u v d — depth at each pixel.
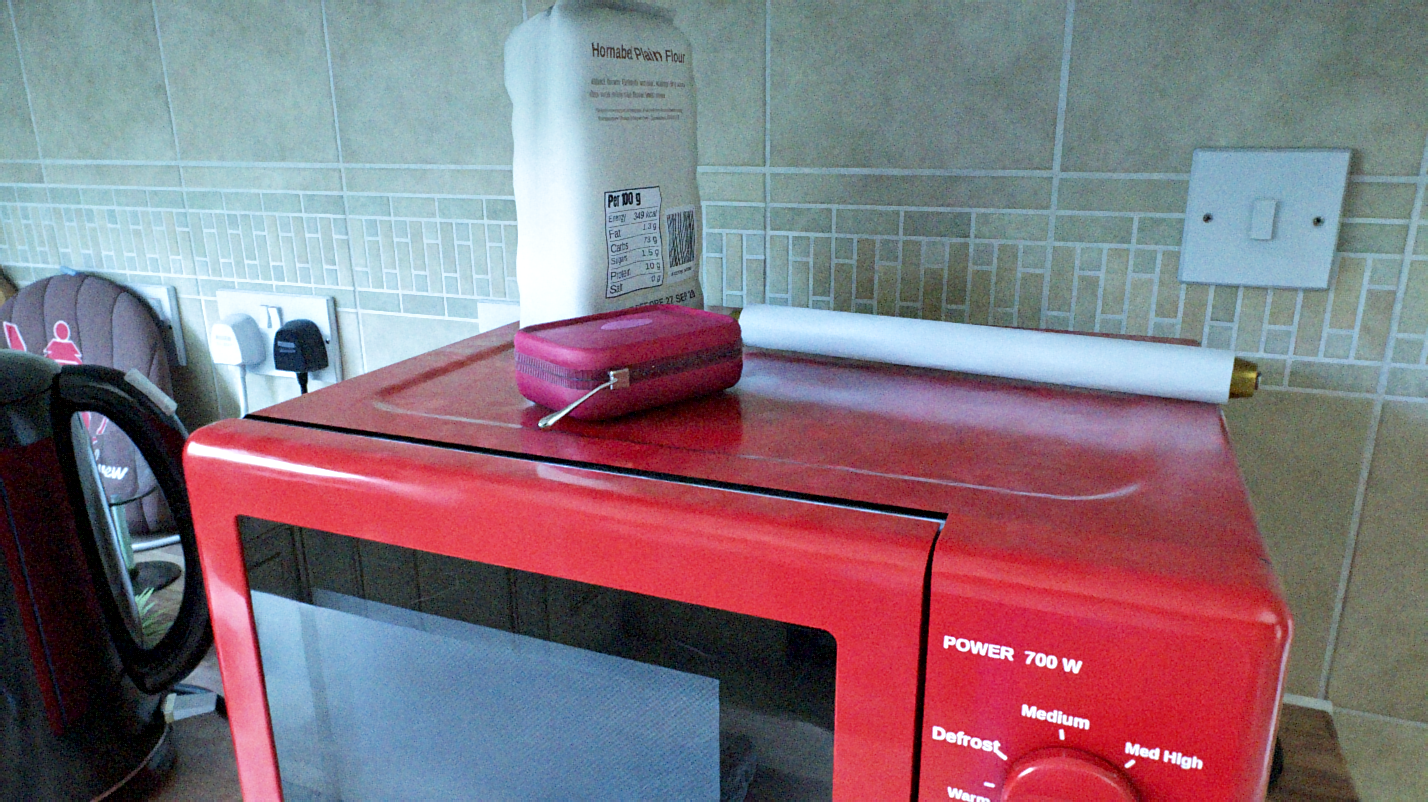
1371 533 0.623
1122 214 0.630
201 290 0.975
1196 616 0.274
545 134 0.536
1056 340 0.481
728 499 0.342
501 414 0.456
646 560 0.340
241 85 0.884
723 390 0.492
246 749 0.461
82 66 0.955
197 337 0.995
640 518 0.339
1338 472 0.621
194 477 0.423
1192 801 0.287
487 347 0.580
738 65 0.701
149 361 0.955
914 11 0.645
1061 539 0.307
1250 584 0.277
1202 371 0.446
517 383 0.466
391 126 0.832
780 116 0.700
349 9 0.817
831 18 0.667
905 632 0.308
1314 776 0.593
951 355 0.505
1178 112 0.602
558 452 0.397
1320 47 0.565
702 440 0.417
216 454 0.415
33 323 1.007
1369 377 0.600
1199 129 0.600
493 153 0.800
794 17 0.677
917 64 0.654
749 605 0.328
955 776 0.316
